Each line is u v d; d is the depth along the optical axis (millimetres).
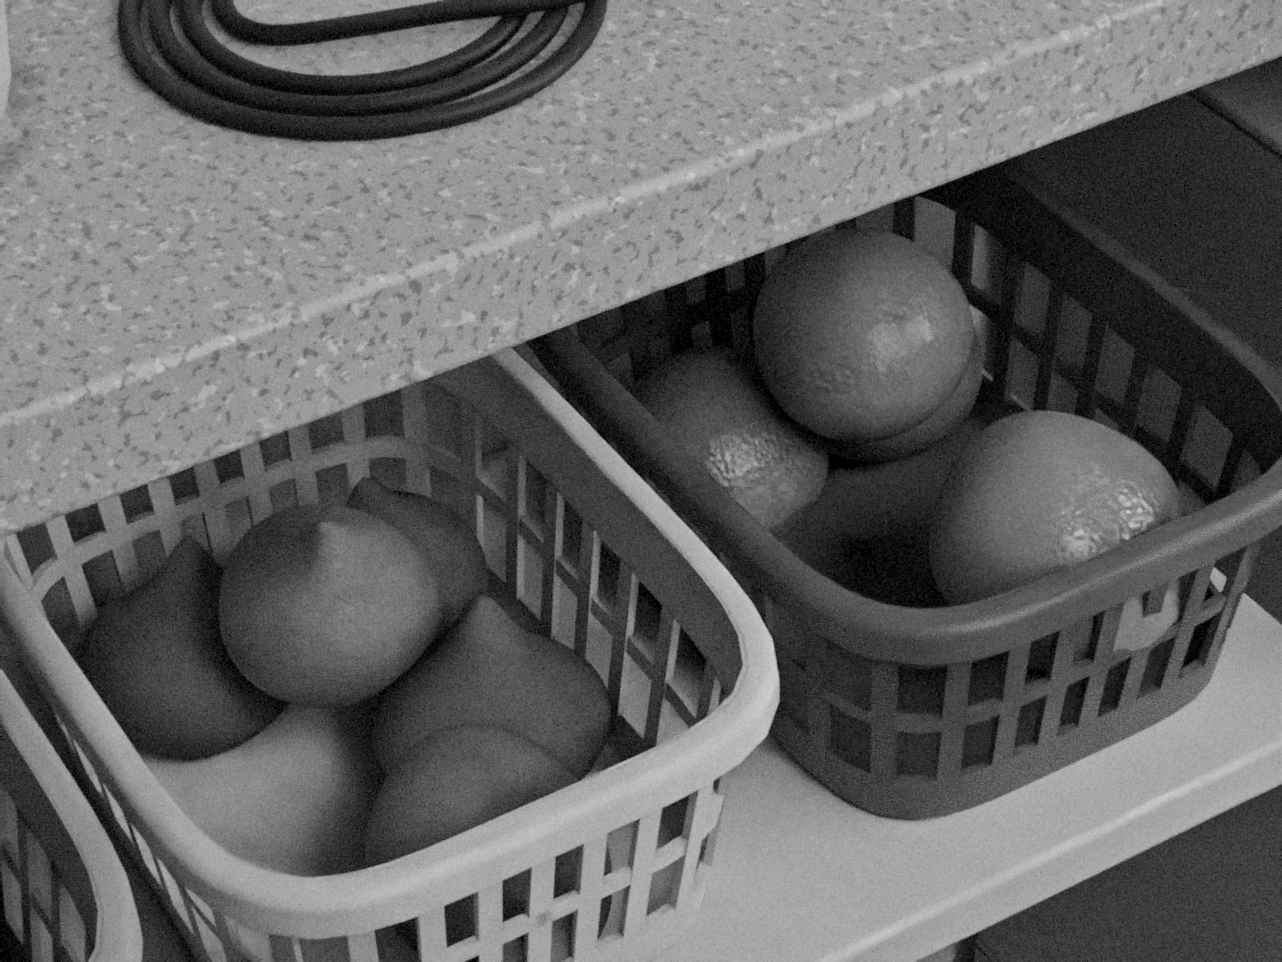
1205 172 1020
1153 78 739
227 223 667
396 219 666
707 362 1011
